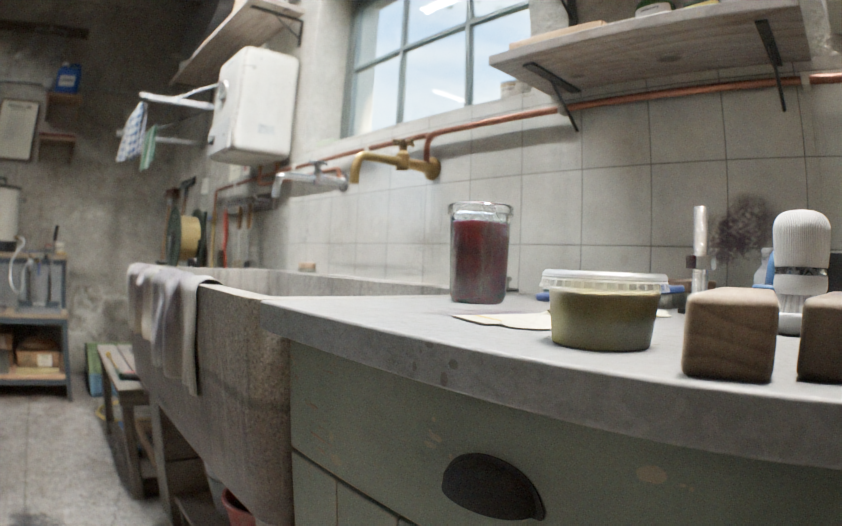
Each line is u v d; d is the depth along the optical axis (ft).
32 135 8.329
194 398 2.688
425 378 1.185
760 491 0.685
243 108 5.510
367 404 1.570
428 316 1.660
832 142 1.857
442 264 3.996
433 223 4.090
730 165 2.336
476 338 1.208
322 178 4.862
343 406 1.672
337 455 1.698
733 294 0.741
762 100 2.163
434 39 4.998
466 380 1.087
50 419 6.331
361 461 1.589
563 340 1.105
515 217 3.477
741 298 0.708
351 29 6.138
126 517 4.204
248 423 2.047
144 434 6.031
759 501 0.682
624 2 2.822
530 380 0.961
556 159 3.230
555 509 1.030
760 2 1.600
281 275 5.417
